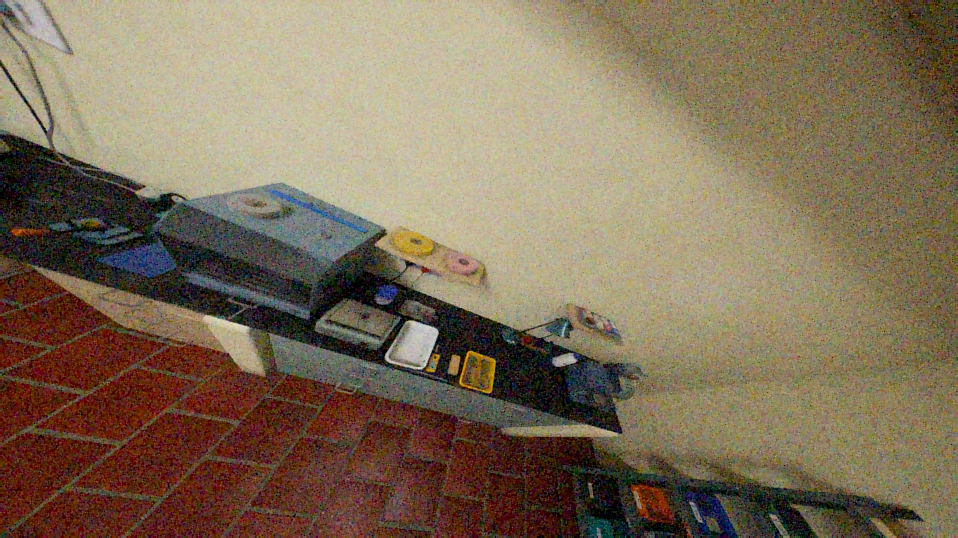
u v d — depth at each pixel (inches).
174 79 20.91
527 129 19.90
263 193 24.88
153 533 28.04
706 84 16.25
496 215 26.95
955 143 16.71
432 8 15.39
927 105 15.50
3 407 29.39
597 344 46.72
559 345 49.43
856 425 37.31
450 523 41.09
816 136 17.52
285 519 33.24
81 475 28.59
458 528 41.11
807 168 19.14
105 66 20.91
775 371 44.71
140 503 29.03
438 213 27.91
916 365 36.42
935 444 31.92
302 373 41.68
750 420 46.51
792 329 34.68
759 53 14.84
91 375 34.42
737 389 50.73
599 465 62.91
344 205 29.05
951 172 17.99
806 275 27.08
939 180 18.48
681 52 15.28
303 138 23.31
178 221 20.43
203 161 27.10
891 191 19.51
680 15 14.14
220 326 25.29
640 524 42.72
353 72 18.63
